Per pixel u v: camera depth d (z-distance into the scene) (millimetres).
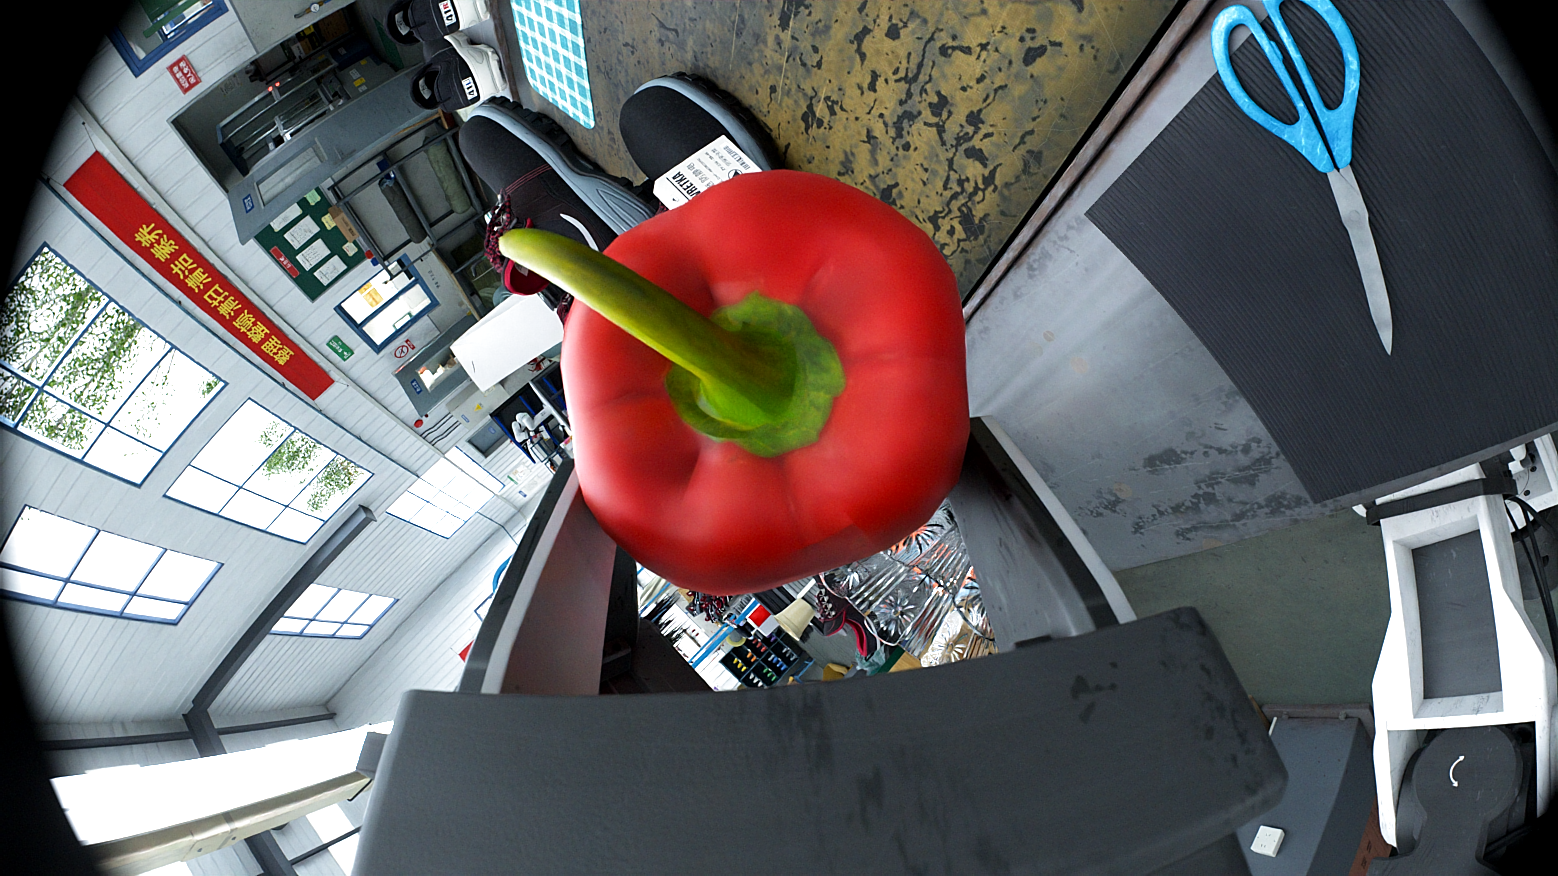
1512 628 143
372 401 5026
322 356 3987
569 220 398
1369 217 136
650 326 63
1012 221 301
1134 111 197
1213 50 143
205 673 4284
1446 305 122
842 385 81
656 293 63
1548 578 248
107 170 1152
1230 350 239
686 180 365
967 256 349
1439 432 151
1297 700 1197
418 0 427
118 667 2681
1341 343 181
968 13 216
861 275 78
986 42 223
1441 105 81
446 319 5320
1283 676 1203
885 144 326
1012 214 298
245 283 2770
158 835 182
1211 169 185
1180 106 178
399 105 2679
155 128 1343
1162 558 396
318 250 3254
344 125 2535
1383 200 126
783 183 78
